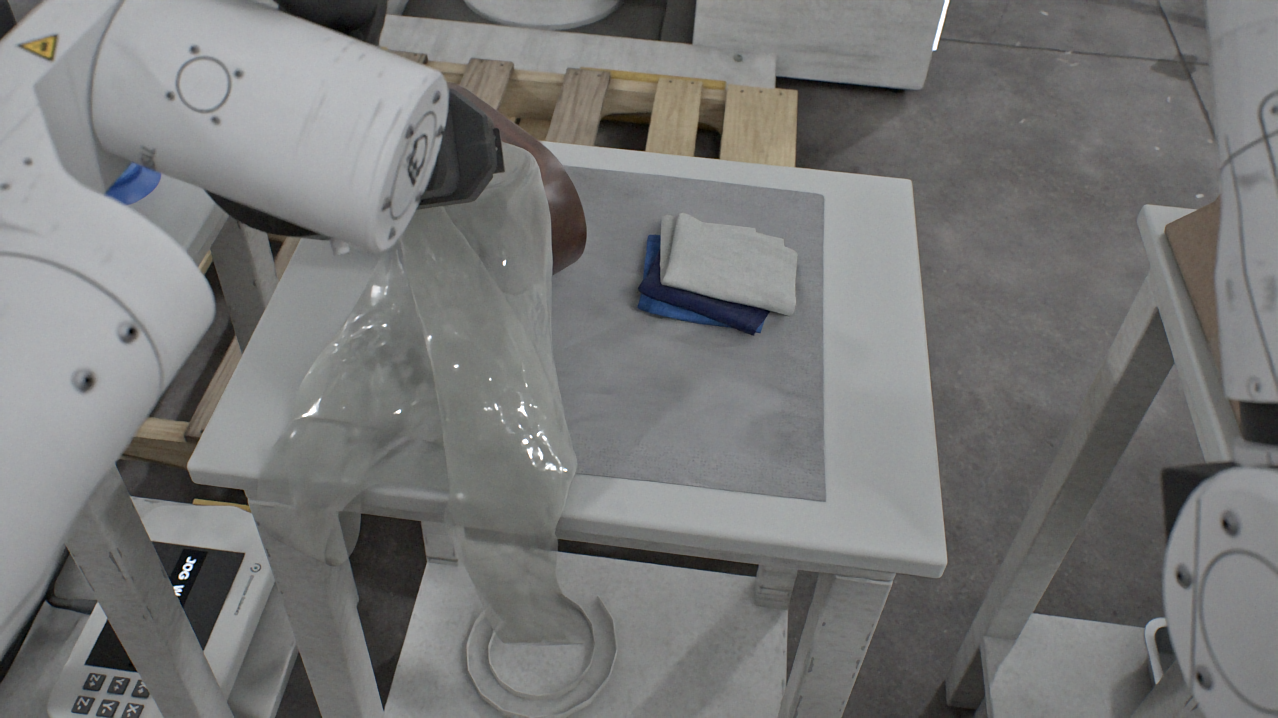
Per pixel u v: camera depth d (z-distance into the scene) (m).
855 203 0.911
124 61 0.344
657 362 0.778
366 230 0.356
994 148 2.296
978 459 1.720
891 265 0.859
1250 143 0.306
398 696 1.230
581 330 0.797
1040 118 2.378
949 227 2.112
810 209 0.902
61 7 0.339
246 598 1.262
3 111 0.311
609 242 0.866
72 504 0.283
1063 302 1.976
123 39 0.344
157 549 1.302
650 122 2.303
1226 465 0.310
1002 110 2.394
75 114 0.346
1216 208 0.844
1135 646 1.303
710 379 0.768
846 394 0.764
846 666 0.810
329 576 0.834
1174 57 2.570
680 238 0.837
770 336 0.799
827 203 0.910
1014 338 1.909
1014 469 1.709
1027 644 1.300
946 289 1.990
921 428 0.745
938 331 1.914
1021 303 1.971
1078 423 1.073
